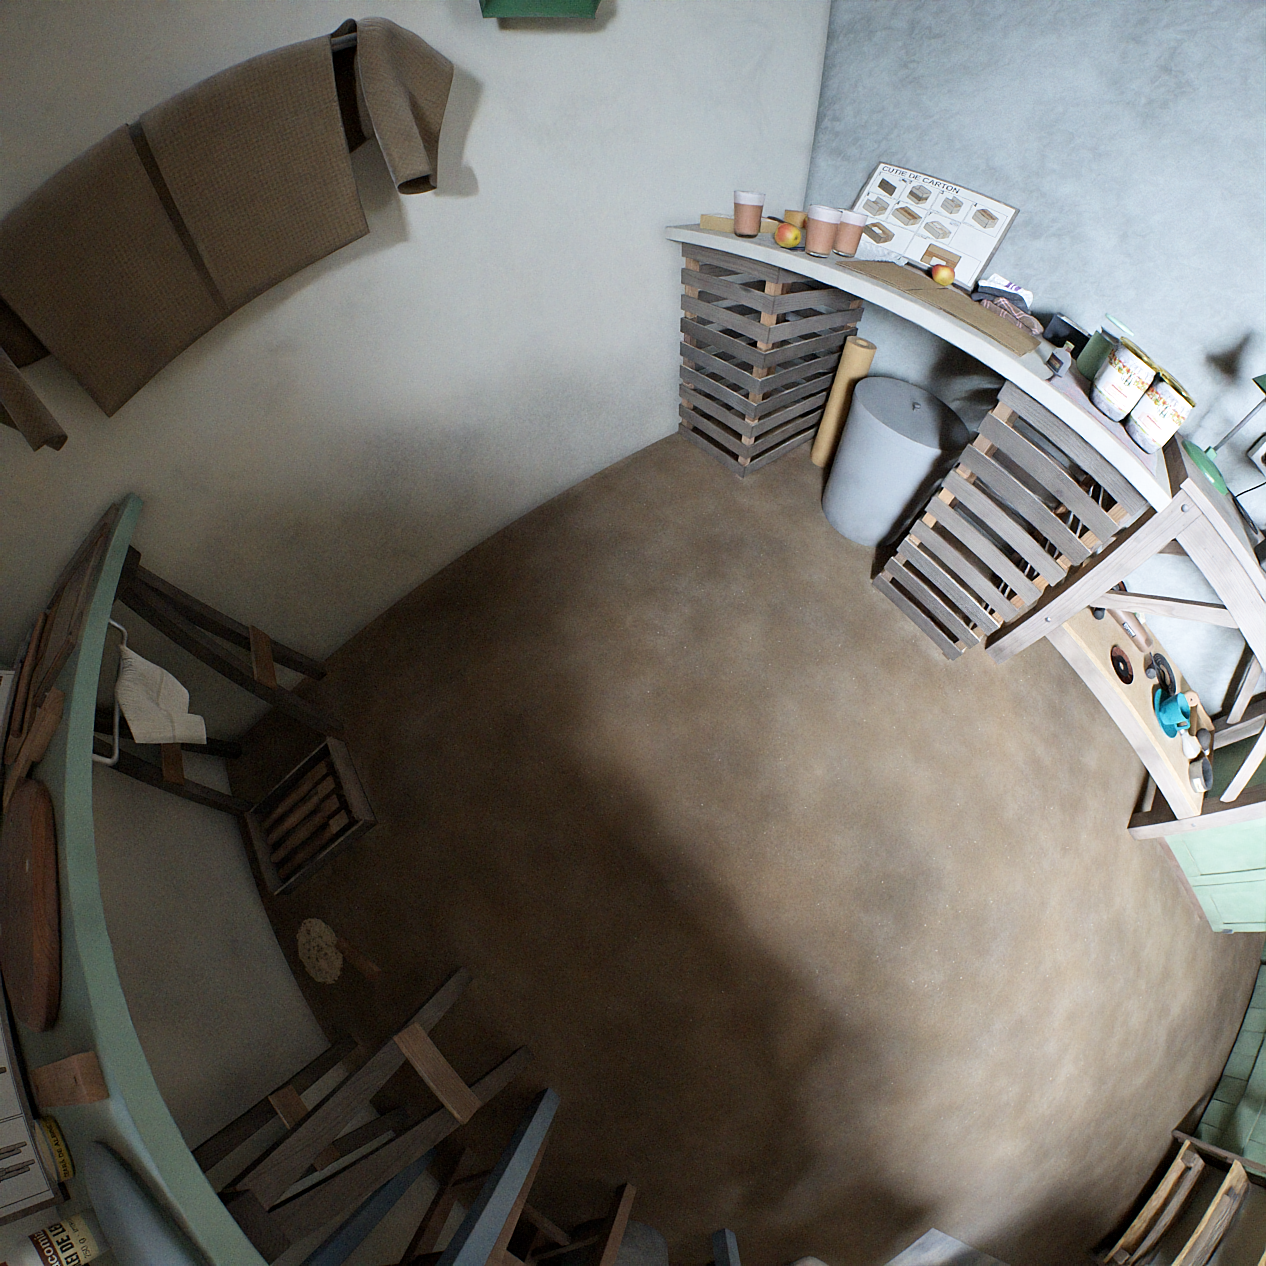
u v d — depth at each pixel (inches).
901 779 35.25
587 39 9.63
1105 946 23.29
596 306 34.00
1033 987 23.39
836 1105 20.85
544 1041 24.78
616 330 37.90
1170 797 22.65
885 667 40.59
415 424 31.39
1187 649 25.79
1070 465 31.62
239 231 7.95
